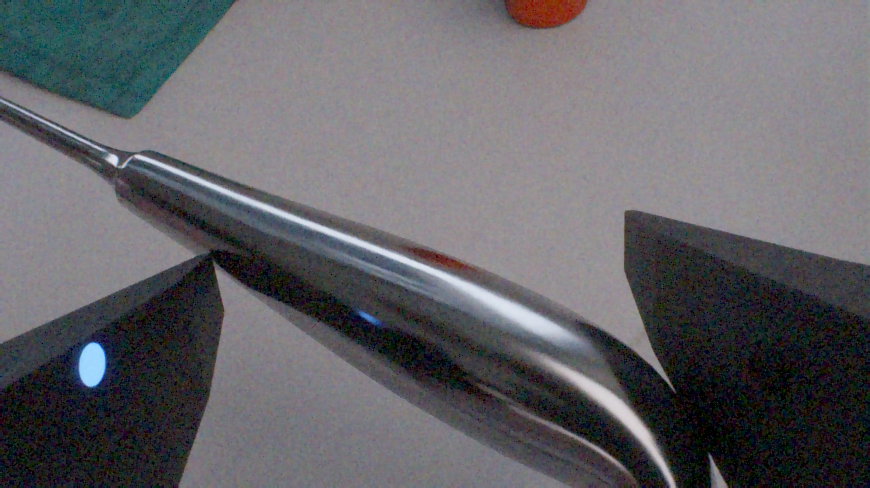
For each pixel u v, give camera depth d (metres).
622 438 0.088
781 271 0.075
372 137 0.220
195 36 0.254
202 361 0.102
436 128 0.217
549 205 0.196
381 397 0.177
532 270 0.187
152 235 0.216
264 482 0.172
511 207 0.198
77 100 0.251
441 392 0.096
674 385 0.099
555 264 0.187
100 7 0.271
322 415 0.178
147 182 0.115
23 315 0.210
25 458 0.066
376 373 0.101
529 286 0.185
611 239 0.188
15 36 0.266
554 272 0.186
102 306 0.087
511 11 0.231
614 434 0.088
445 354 0.095
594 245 0.188
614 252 0.186
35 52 0.263
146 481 0.086
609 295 0.180
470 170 0.207
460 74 0.227
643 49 0.218
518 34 0.231
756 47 0.211
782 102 0.200
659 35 0.220
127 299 0.089
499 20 0.235
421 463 0.167
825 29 0.210
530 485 0.160
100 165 0.121
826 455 0.069
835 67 0.202
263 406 0.182
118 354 0.082
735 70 0.208
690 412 0.095
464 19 0.239
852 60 0.203
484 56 0.229
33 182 0.236
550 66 0.221
